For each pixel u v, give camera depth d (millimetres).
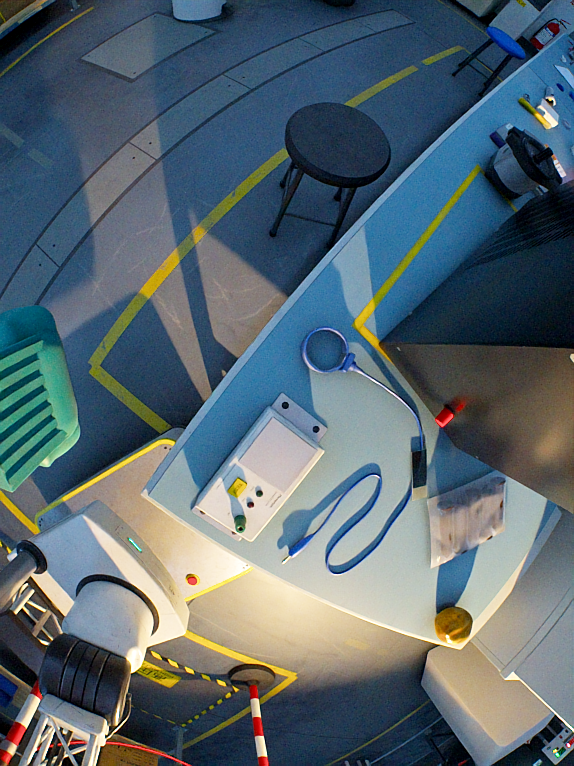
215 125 1041
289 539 393
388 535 424
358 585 419
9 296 898
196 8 816
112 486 789
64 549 473
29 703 341
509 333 173
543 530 514
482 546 469
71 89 834
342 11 1101
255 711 948
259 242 1117
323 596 409
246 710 1208
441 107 1264
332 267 386
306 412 386
